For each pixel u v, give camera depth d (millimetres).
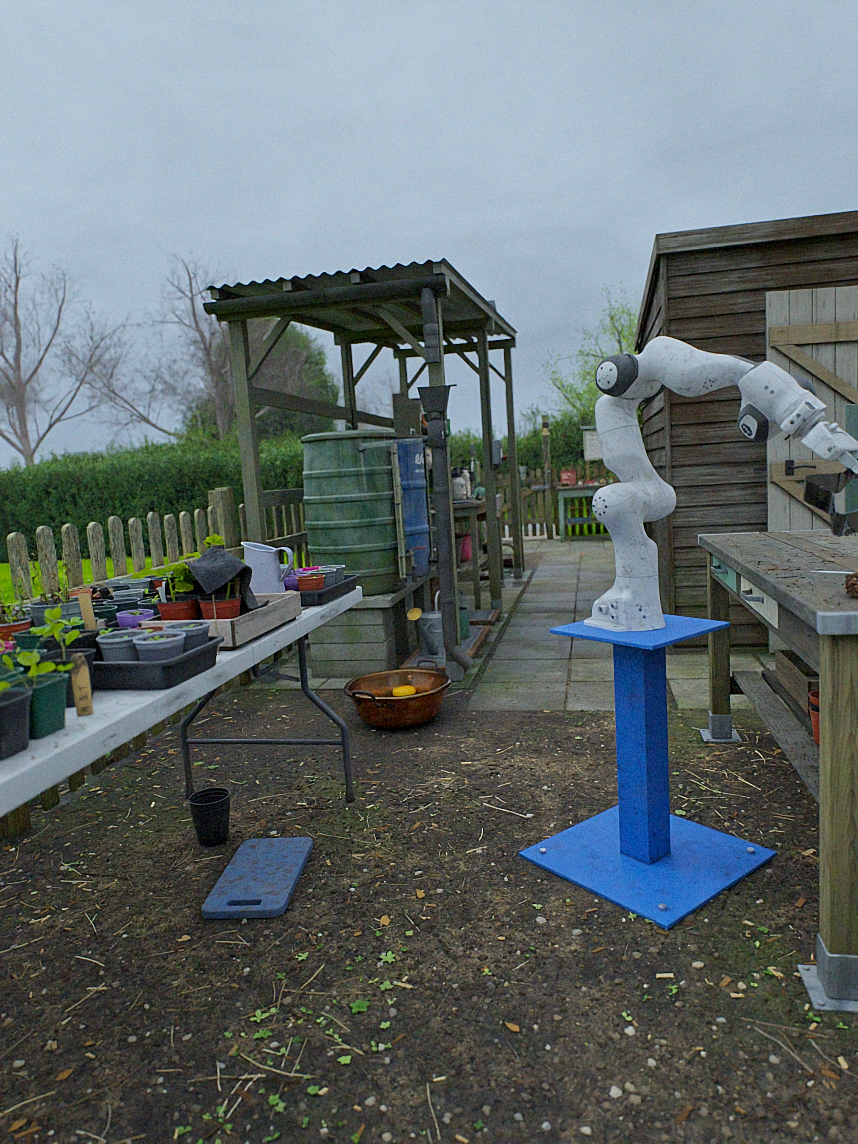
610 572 7891
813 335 3998
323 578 2301
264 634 1898
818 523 4142
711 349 4270
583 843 2258
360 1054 1501
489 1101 1371
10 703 1098
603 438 2053
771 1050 1445
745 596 2108
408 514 4915
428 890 2080
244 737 3440
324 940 1883
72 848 2459
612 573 7810
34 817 2712
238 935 1927
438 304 3883
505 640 5059
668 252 4179
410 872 2180
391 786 2792
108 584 2428
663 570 4947
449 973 1729
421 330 5838
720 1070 1410
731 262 4190
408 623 4837
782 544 2570
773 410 1646
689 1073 1406
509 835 2363
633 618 2038
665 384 1909
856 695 1479
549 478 11775
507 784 2748
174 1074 1478
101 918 2042
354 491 4221
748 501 4337
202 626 1548
